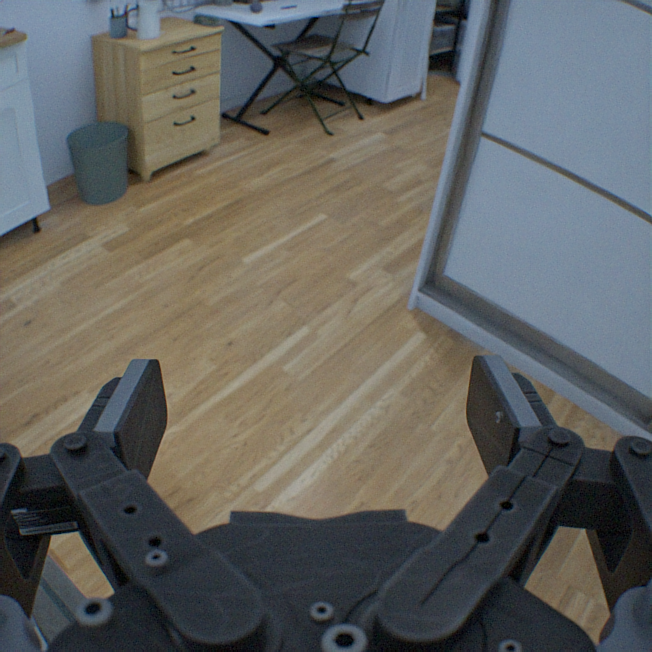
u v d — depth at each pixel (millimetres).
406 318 1869
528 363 1712
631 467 98
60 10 1848
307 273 1989
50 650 64
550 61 1203
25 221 1906
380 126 2990
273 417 1533
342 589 78
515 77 1293
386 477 1425
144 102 2056
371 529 90
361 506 1358
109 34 2029
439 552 76
